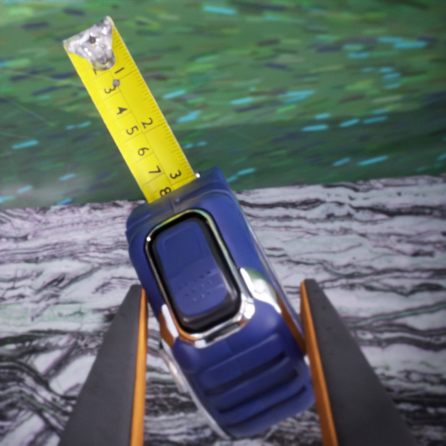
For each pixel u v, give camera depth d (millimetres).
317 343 252
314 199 653
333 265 614
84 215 677
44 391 586
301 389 270
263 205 657
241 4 500
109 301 623
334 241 627
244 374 265
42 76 553
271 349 262
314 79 556
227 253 272
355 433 219
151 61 541
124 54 331
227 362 262
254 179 655
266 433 545
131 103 336
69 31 518
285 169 644
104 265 644
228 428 274
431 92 568
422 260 606
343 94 569
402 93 569
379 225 630
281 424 547
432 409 538
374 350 569
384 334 575
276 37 523
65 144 616
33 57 538
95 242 658
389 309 586
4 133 605
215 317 260
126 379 245
